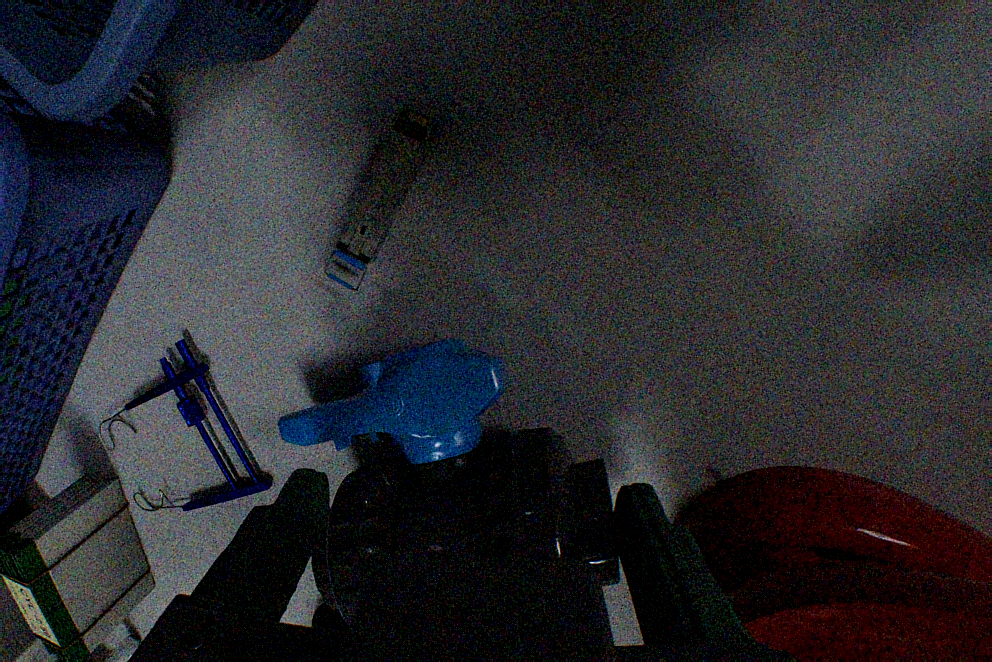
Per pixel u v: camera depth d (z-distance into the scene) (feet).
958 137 0.344
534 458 0.471
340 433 0.609
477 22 0.439
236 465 0.839
